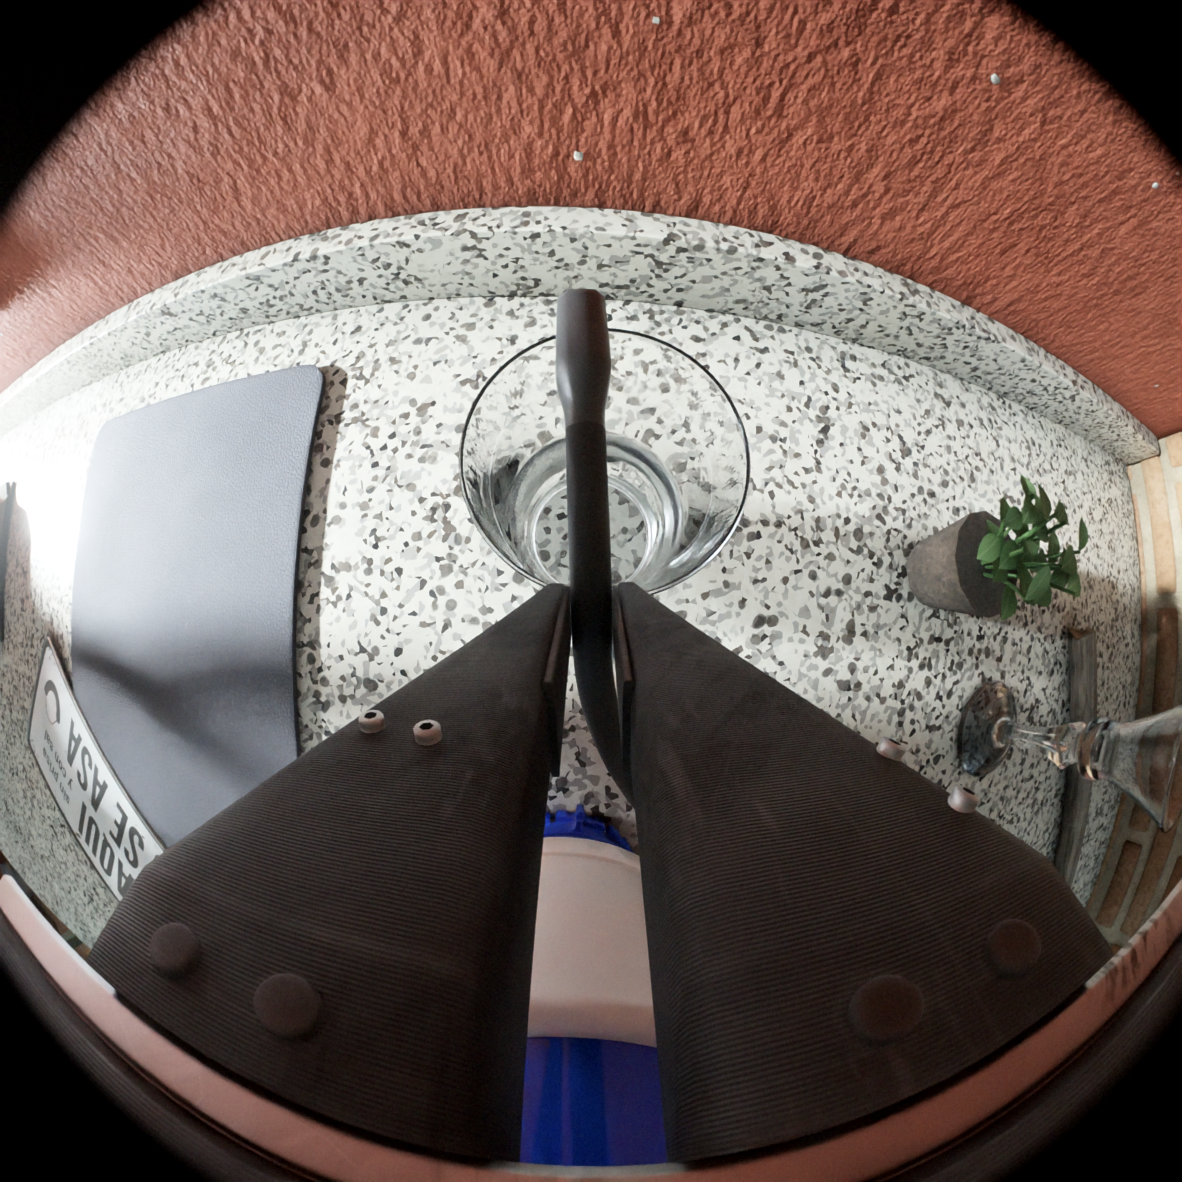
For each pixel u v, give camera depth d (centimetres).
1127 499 27.1
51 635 19.2
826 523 23.7
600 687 9.4
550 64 9.7
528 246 19.3
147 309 16.3
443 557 22.2
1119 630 25.7
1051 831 23.7
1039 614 24.7
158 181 8.5
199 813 19.4
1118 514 26.7
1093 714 21.9
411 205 17.2
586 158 15.2
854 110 9.9
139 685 19.7
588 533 8.5
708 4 6.2
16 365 12.9
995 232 13.4
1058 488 25.8
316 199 15.1
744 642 22.9
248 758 20.1
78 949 76.3
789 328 24.6
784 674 23.0
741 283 21.3
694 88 10.7
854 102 9.4
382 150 13.1
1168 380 14.6
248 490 21.2
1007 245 13.8
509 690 5.3
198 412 21.2
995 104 5.8
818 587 23.4
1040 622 24.7
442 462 22.6
